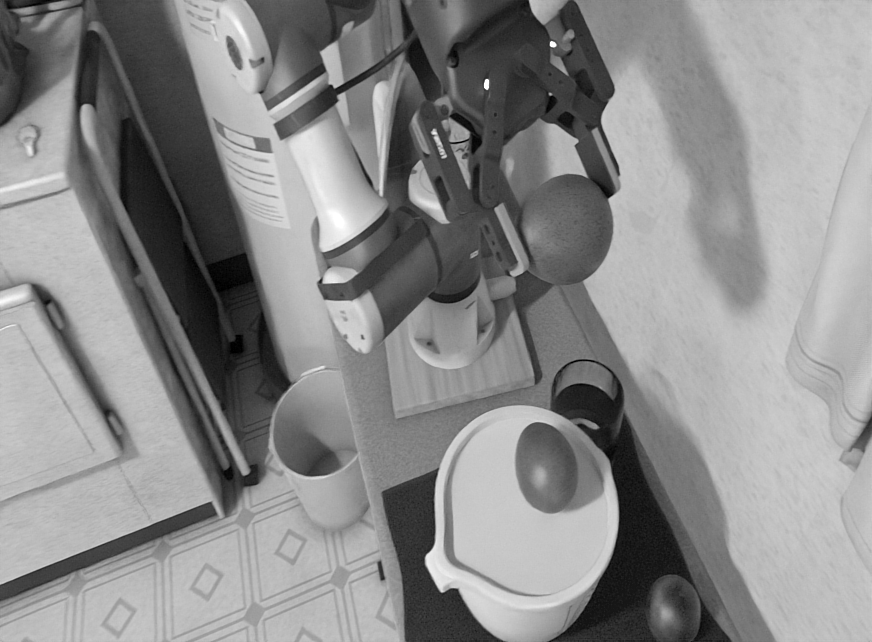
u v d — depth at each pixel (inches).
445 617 28.61
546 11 39.61
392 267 28.78
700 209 28.57
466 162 31.46
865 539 20.10
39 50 52.75
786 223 23.65
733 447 29.90
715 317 29.16
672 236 31.19
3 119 46.81
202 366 64.04
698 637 27.53
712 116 26.46
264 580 67.02
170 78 72.56
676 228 30.71
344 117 55.31
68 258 47.55
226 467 71.73
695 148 28.01
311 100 26.60
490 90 16.26
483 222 16.82
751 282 26.25
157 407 58.24
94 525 63.89
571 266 16.93
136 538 68.24
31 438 53.51
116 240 51.92
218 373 68.51
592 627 28.03
